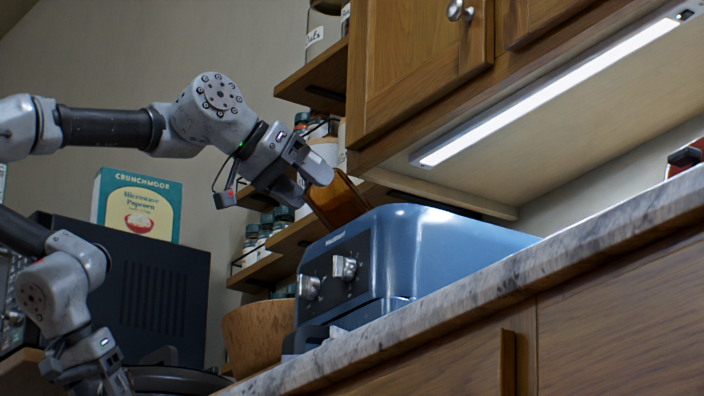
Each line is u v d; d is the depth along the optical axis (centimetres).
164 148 246.4
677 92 234.1
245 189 338.3
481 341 158.3
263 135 245.9
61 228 325.8
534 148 251.1
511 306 159.5
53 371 239.5
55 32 480.6
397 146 246.7
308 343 225.3
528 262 154.7
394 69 248.9
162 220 344.8
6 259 331.6
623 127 244.3
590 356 144.6
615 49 219.7
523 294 157.0
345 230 231.0
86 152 436.1
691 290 136.1
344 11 299.9
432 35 242.4
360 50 257.4
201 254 341.7
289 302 257.8
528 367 154.9
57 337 245.8
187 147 248.5
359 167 253.4
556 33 219.7
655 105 237.8
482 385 156.4
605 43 220.1
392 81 248.3
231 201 242.9
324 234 288.3
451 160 255.2
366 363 176.3
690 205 138.7
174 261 337.6
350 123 254.3
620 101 236.8
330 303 228.0
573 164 256.1
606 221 146.8
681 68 227.7
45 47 484.6
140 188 345.0
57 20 481.8
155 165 396.5
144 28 424.1
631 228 144.1
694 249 137.1
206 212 367.0
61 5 482.2
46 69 479.0
